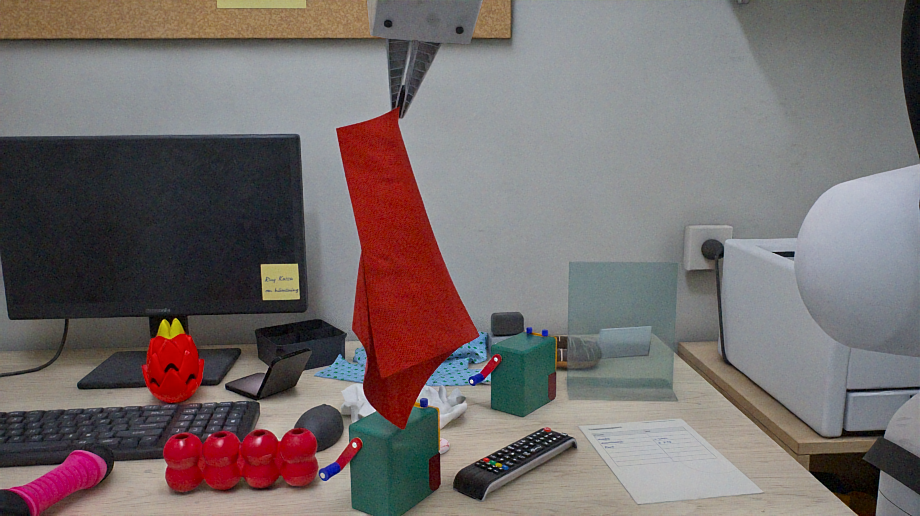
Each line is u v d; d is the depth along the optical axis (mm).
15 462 904
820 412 1013
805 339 1048
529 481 859
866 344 402
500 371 1052
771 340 1147
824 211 414
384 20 550
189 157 1178
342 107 1332
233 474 834
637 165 1389
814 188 1421
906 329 382
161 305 1219
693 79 1366
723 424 1013
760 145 1398
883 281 378
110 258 1199
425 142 1353
